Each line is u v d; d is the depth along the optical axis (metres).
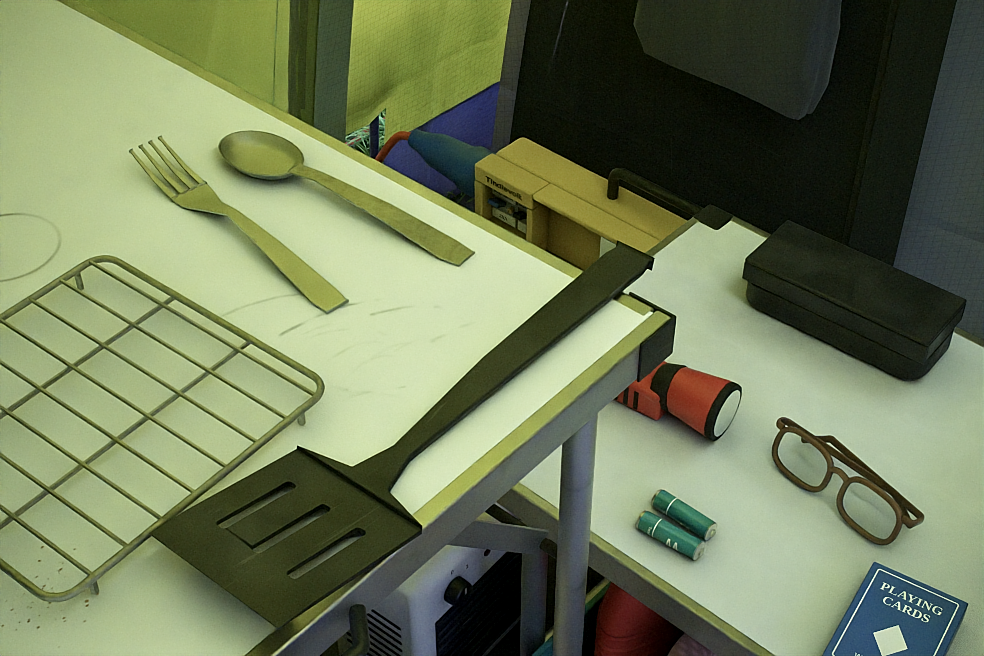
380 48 1.701
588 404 0.728
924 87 1.361
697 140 1.602
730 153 1.576
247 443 0.692
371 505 0.655
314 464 0.675
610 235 1.462
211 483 0.654
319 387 0.700
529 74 1.741
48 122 0.901
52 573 0.633
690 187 1.647
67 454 0.667
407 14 1.705
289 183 0.852
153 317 0.761
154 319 0.760
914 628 0.925
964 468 1.057
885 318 1.107
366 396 0.716
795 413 1.100
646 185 1.460
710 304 1.196
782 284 1.151
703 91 1.560
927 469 1.056
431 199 0.839
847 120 1.443
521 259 0.798
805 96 1.383
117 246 0.807
